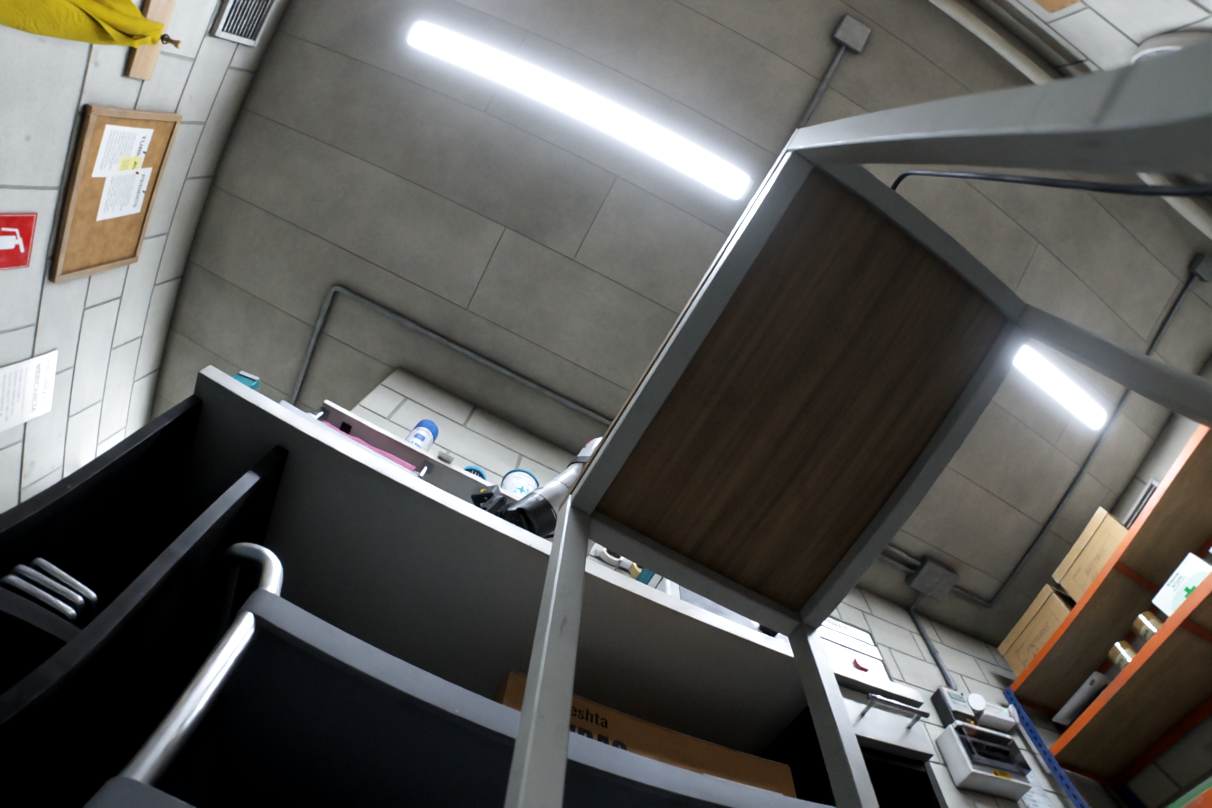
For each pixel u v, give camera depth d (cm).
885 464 67.9
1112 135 15.6
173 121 163.8
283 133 204.5
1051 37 172.3
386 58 197.0
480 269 219.7
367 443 146.9
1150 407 229.0
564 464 227.5
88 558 58.9
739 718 92.0
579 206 212.8
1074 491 241.9
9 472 155.6
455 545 83.3
